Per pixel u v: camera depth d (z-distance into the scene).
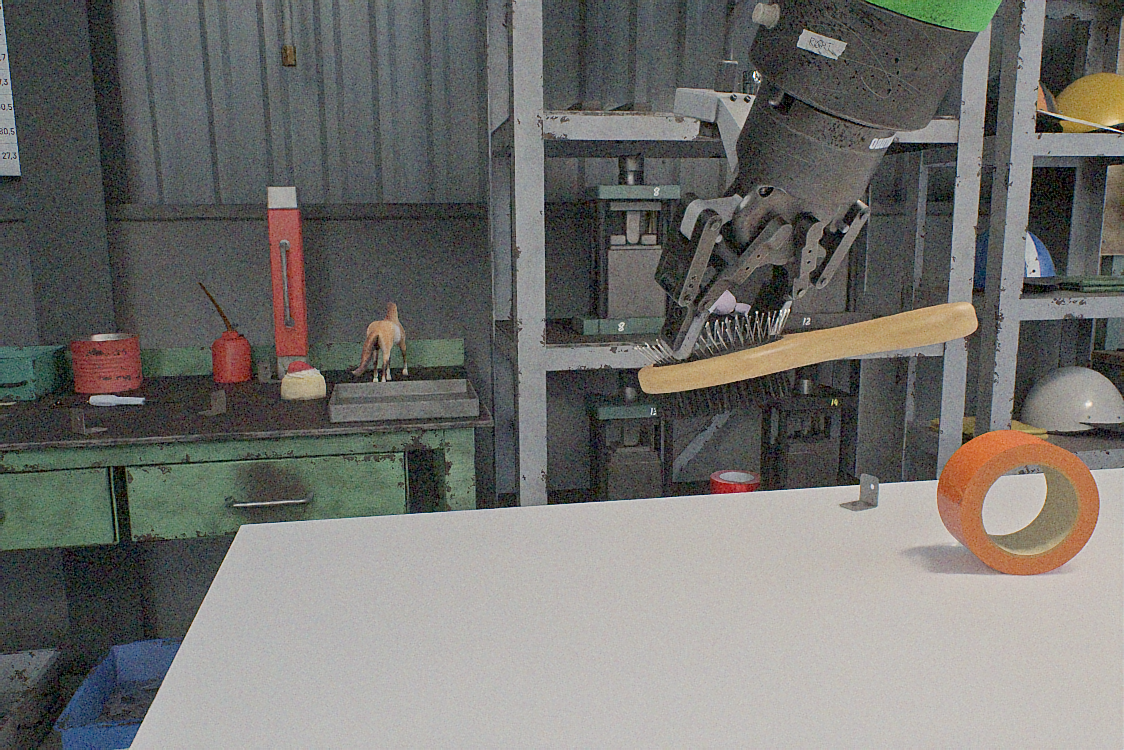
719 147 2.014
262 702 0.704
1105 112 1.902
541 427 1.601
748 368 0.530
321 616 0.858
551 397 2.190
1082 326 2.254
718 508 1.171
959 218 1.683
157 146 2.055
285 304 1.776
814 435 1.864
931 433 2.090
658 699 0.703
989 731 0.655
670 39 2.219
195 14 2.014
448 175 2.192
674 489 2.077
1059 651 0.775
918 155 2.073
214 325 2.018
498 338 1.895
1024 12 1.723
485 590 0.915
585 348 1.597
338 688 0.724
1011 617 0.843
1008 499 1.198
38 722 1.583
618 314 1.723
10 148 1.959
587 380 2.200
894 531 1.078
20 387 1.627
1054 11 2.107
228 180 2.096
